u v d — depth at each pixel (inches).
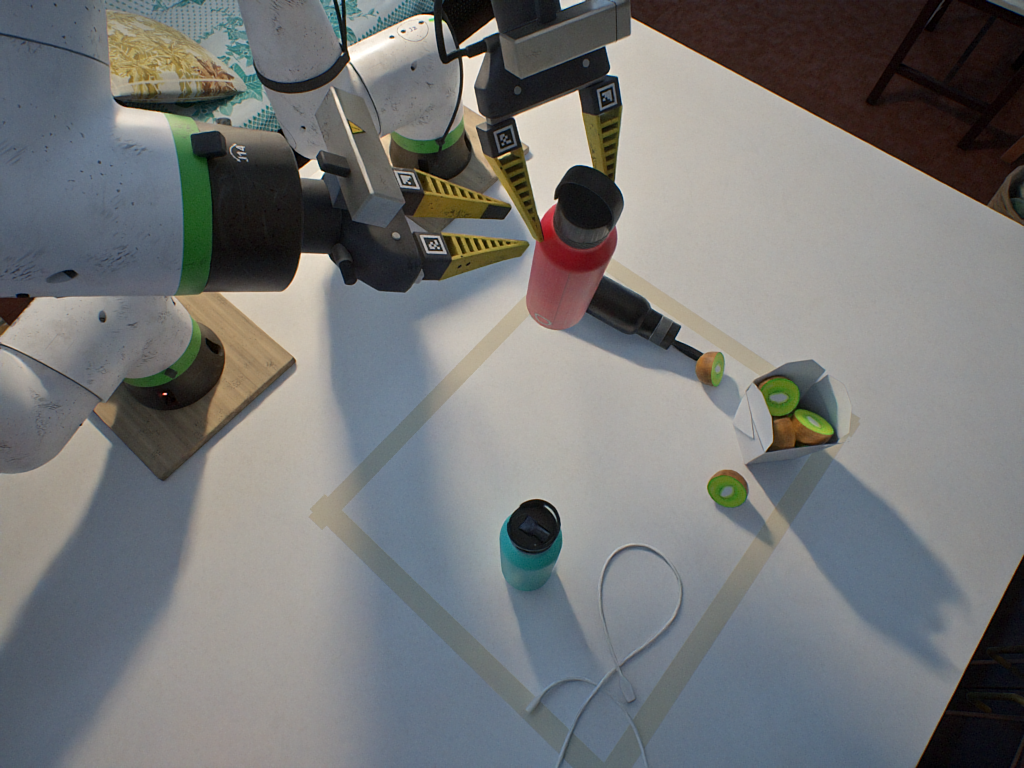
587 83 20.26
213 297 42.26
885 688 32.89
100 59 12.64
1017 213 77.68
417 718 32.40
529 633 34.07
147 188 12.79
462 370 40.63
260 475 37.78
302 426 39.08
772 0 104.13
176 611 34.60
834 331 41.73
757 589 34.97
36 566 35.63
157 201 12.92
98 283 13.32
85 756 31.75
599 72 19.71
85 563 35.69
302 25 32.49
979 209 45.89
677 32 100.98
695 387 40.08
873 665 33.35
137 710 32.60
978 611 34.45
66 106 11.93
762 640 33.88
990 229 45.14
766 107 50.19
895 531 36.26
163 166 12.98
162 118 13.61
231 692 32.93
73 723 32.36
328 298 42.94
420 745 31.90
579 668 33.34
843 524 36.44
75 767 31.55
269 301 42.85
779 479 37.56
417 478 37.67
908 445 38.42
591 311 40.57
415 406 39.61
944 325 41.88
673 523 36.50
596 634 34.03
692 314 42.29
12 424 28.47
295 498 37.20
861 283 43.28
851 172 47.38
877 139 91.34
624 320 39.77
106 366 31.44
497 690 32.91
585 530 36.35
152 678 33.22
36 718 32.46
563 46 16.95
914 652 33.61
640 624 34.24
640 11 103.11
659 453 38.26
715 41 100.07
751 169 47.54
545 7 16.47
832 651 33.64
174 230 13.26
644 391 39.98
